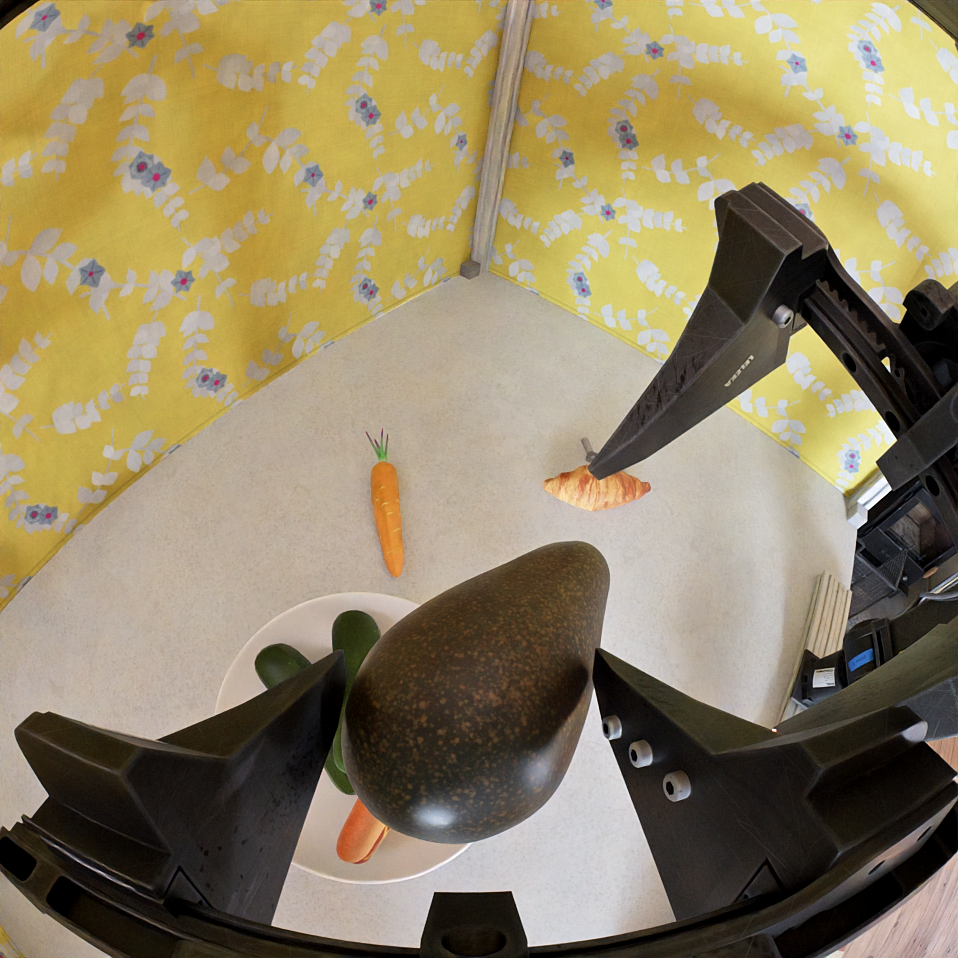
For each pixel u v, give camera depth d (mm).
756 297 90
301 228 472
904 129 244
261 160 365
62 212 224
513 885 294
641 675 97
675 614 467
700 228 536
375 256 608
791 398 602
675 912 60
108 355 355
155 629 378
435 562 471
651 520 537
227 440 526
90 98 171
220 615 402
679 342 106
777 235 80
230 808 56
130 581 400
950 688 53
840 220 392
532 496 535
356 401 588
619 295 697
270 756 72
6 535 317
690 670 430
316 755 90
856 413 533
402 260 661
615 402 652
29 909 127
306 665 345
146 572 410
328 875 251
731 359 105
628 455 119
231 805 57
